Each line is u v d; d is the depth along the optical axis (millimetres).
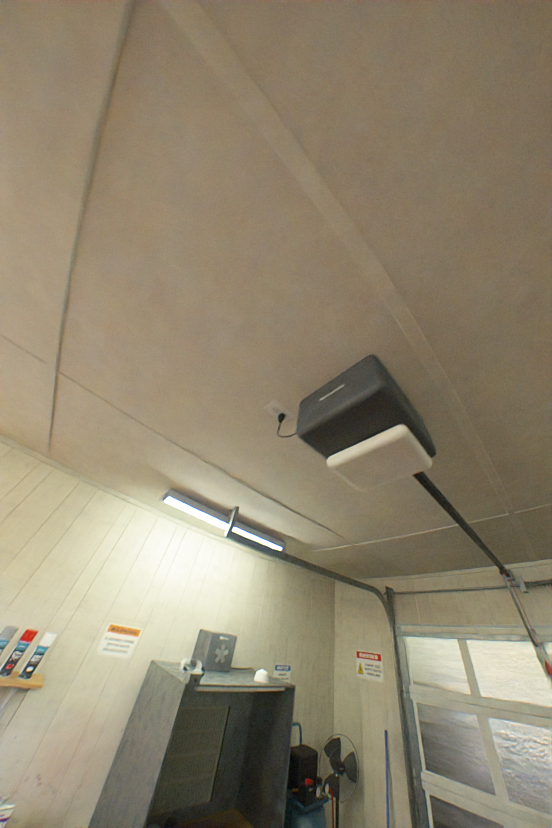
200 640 1681
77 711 1128
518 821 1118
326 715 2130
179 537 2027
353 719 2052
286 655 2172
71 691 1151
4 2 297
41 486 1492
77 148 429
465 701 1610
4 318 765
